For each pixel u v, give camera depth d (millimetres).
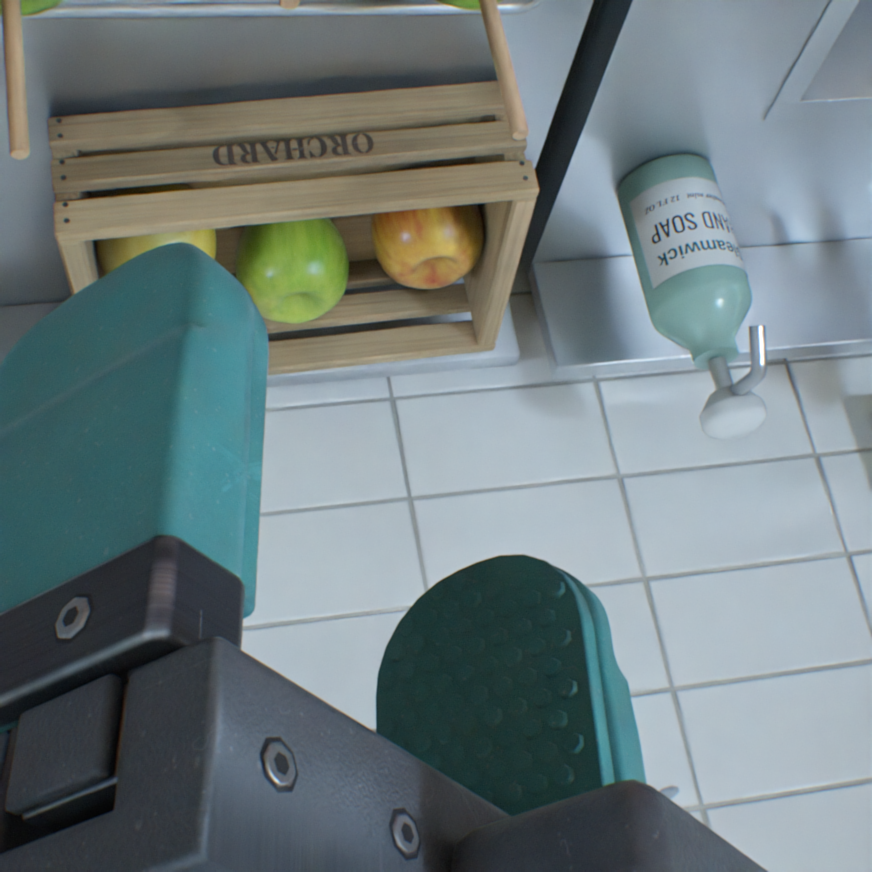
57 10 668
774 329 1007
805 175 959
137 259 160
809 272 1035
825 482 999
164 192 744
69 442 141
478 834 125
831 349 1018
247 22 725
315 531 925
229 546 129
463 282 992
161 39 726
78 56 727
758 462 998
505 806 187
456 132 778
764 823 880
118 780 110
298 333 955
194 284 148
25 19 669
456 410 980
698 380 1019
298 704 117
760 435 1006
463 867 124
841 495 994
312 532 924
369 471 950
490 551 936
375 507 939
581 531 952
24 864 111
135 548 122
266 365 150
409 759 129
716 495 979
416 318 974
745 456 997
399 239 828
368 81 786
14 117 543
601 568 942
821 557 972
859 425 1022
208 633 119
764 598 949
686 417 1004
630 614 930
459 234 829
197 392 135
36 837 119
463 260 842
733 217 995
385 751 126
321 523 928
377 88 793
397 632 217
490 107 789
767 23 800
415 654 212
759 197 976
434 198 757
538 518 952
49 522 135
